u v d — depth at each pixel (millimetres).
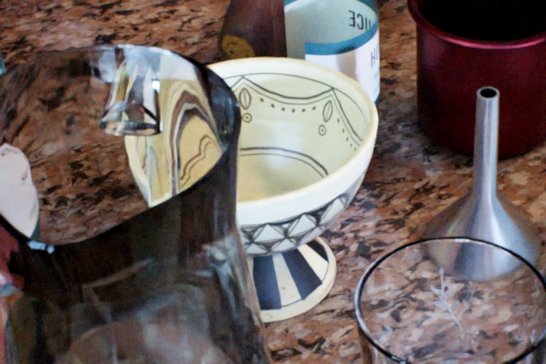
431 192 821
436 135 844
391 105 882
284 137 774
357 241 794
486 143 740
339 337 741
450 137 836
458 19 869
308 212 690
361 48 805
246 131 776
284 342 741
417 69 842
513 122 821
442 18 862
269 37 865
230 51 874
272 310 751
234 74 767
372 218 807
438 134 842
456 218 770
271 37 865
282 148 775
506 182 824
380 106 882
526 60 797
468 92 811
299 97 768
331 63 803
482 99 726
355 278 773
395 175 833
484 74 801
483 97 726
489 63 796
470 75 804
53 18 969
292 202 681
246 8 867
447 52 803
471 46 786
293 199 679
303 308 755
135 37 948
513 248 765
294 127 772
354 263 781
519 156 841
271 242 701
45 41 950
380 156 846
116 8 974
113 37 949
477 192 760
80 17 969
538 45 794
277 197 677
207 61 924
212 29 951
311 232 708
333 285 769
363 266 779
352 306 757
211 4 972
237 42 867
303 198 682
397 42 930
